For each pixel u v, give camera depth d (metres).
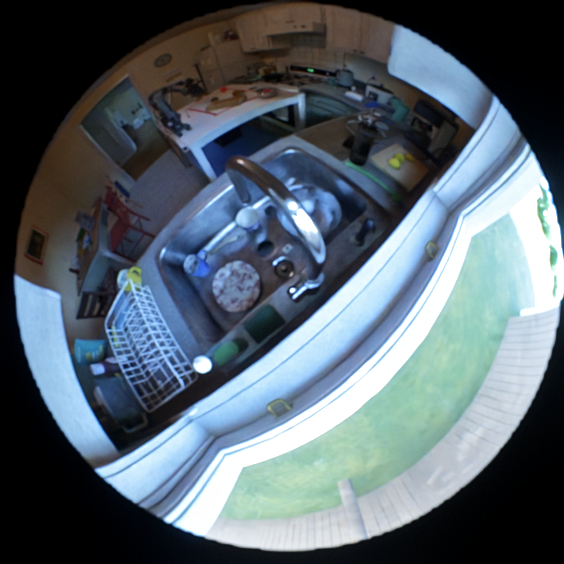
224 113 0.796
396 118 0.664
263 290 0.717
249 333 0.460
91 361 0.350
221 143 1.494
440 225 0.323
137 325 0.487
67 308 0.578
